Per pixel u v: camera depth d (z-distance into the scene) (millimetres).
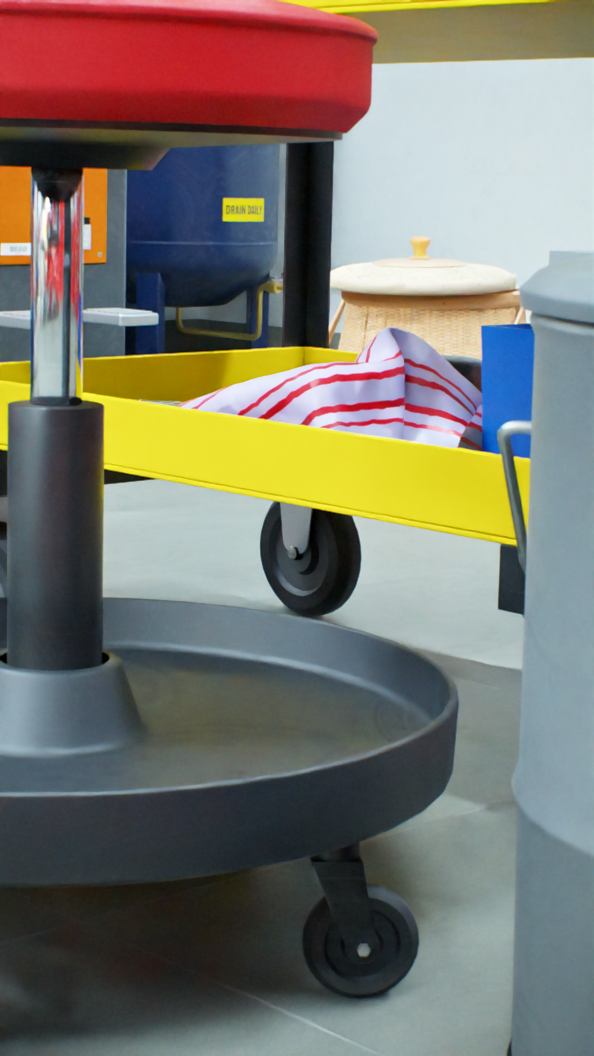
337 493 1379
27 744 1114
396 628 1958
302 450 1399
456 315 2992
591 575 762
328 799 999
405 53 1754
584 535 764
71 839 945
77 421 1111
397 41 1600
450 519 1308
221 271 4241
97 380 1864
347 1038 1026
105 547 2340
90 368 1856
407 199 4339
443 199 4267
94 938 1151
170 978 1097
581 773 775
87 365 1854
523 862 834
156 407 1505
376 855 1303
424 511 1324
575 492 768
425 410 1465
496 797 1431
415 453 1324
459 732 1596
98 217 3475
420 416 1465
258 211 4269
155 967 1111
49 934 1155
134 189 4197
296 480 1406
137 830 951
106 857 949
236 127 996
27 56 940
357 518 2579
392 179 4365
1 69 942
